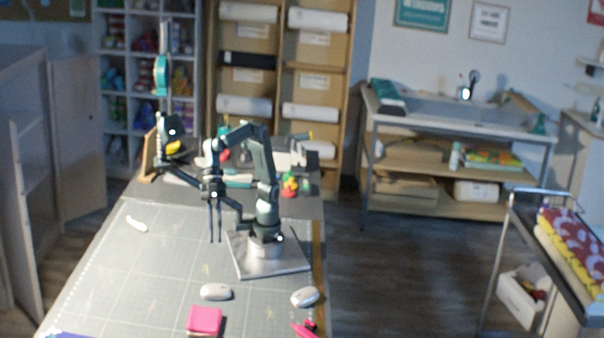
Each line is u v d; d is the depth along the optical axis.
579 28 4.109
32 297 2.390
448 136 4.455
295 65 3.992
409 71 4.254
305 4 4.046
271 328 1.459
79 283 1.507
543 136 3.632
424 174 4.171
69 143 3.204
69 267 3.063
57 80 3.013
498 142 4.477
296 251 1.808
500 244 2.500
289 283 1.662
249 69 4.225
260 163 1.633
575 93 4.315
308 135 2.563
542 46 4.171
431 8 4.060
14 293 2.580
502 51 4.191
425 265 3.588
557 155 4.458
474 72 3.805
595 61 4.127
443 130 3.654
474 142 4.476
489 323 3.056
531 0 4.036
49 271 2.991
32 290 2.362
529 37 4.145
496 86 4.298
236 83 4.265
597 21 4.082
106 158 4.188
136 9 3.787
